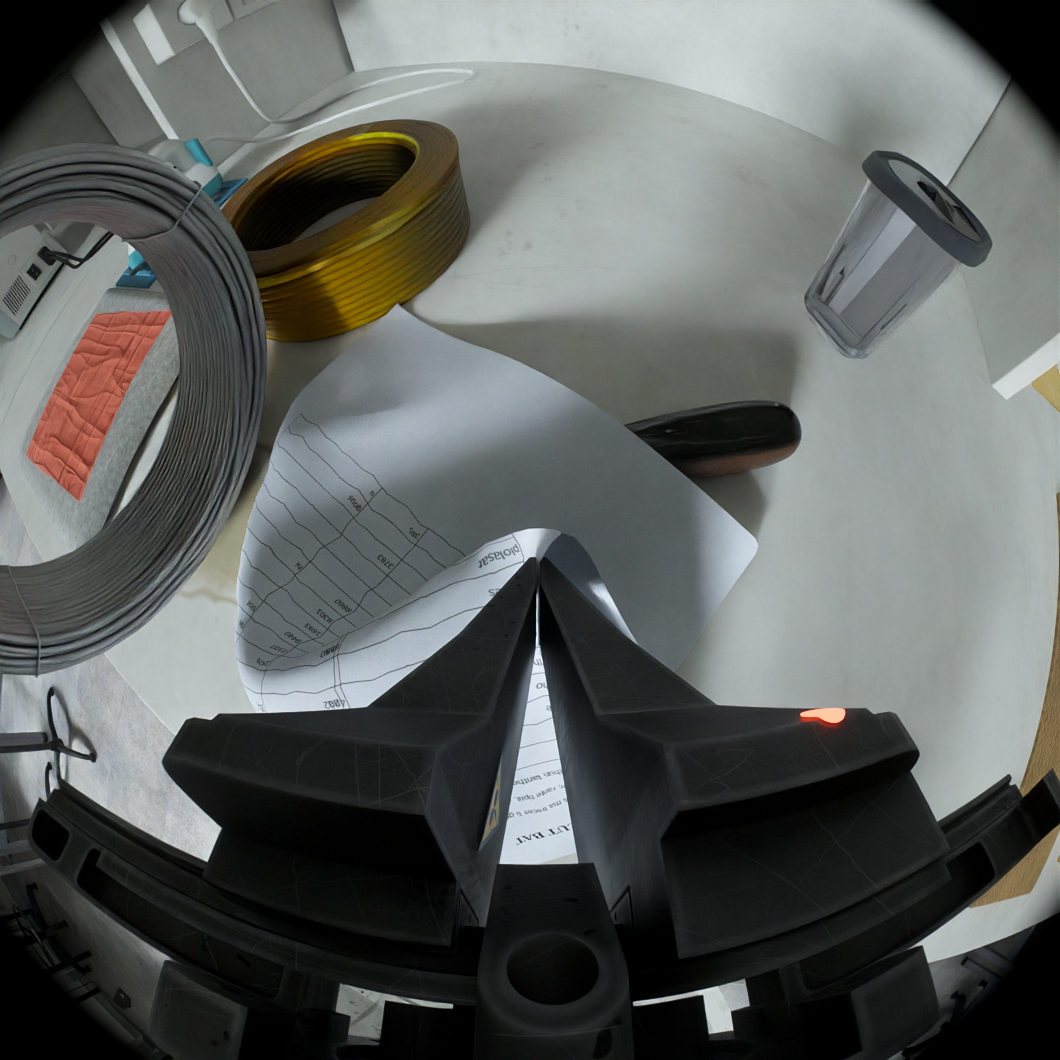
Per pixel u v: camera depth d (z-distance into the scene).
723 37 0.202
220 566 0.174
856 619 0.153
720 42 0.209
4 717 0.830
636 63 0.274
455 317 0.200
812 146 0.254
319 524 0.157
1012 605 0.144
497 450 0.162
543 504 0.159
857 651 0.150
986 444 0.169
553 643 0.079
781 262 0.205
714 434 0.150
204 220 0.094
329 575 0.154
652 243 0.209
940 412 0.176
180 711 0.157
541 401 0.161
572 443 0.155
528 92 0.279
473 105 0.274
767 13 0.150
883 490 0.167
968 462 0.167
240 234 0.180
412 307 0.204
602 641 0.067
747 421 0.149
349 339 0.201
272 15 0.183
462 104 0.277
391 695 0.053
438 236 0.185
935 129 0.156
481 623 0.073
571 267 0.205
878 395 0.180
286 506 0.154
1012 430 0.171
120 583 0.130
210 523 0.162
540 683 0.117
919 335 0.190
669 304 0.197
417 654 0.106
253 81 0.248
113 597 0.123
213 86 0.210
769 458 0.152
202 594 0.172
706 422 0.151
